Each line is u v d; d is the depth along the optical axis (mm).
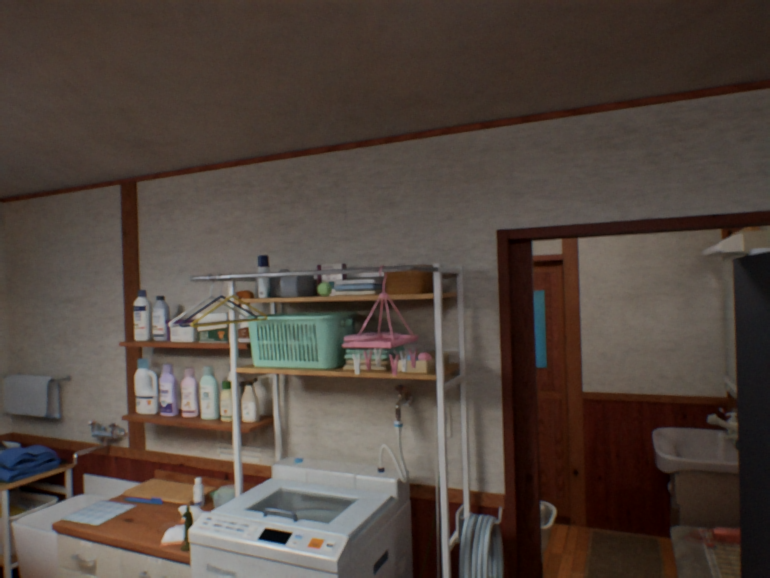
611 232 1880
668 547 3582
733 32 1355
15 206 3210
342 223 2320
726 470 2925
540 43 1394
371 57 1449
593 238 3901
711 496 2959
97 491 2908
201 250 2634
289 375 2437
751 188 1721
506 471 2035
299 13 1205
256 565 1711
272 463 2480
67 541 2216
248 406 2353
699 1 1198
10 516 2879
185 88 1620
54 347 3080
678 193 1806
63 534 2226
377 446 2265
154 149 2283
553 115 1955
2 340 3220
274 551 1677
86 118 1855
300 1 1154
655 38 1380
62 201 3039
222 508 1923
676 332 3692
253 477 2515
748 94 1721
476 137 2081
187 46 1345
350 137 2208
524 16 1250
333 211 2337
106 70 1468
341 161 2318
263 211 2484
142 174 2742
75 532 2179
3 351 3223
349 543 1662
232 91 1659
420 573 2186
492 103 1848
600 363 3892
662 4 1209
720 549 2659
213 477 2611
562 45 1409
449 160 2125
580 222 1933
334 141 2259
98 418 2941
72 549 2205
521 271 2061
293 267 2422
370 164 2263
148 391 2597
